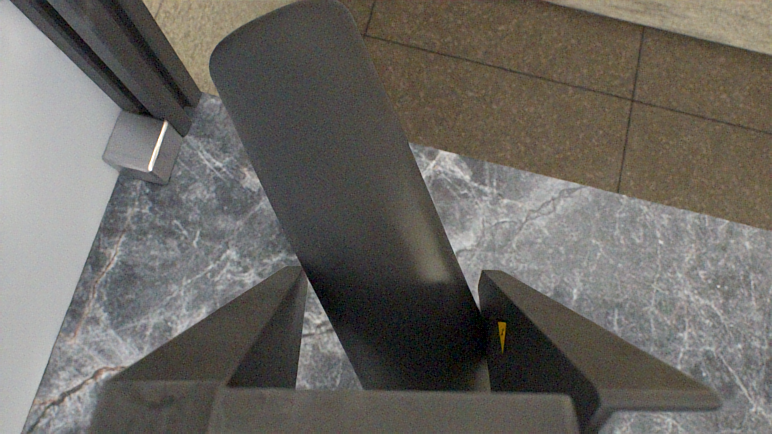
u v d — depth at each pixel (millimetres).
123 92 275
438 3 1249
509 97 1200
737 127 1198
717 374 296
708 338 301
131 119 293
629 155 1176
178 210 309
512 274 306
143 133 291
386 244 157
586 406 90
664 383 89
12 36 210
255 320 118
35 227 251
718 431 290
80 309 296
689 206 1154
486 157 1167
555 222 313
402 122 1180
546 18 1247
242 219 309
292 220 161
